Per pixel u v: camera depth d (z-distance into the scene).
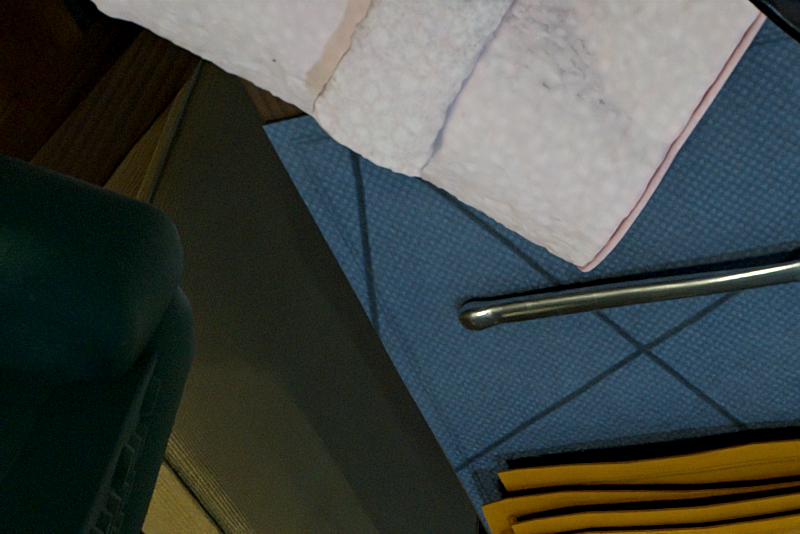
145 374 0.079
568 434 0.415
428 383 0.403
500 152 0.250
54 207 0.076
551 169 0.251
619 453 0.420
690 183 0.331
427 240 0.356
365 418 0.572
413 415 0.654
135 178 0.440
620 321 0.372
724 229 0.341
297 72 0.247
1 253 0.073
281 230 0.524
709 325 0.370
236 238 0.481
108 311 0.074
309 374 0.516
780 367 0.380
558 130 0.246
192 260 0.442
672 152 0.249
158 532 0.424
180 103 0.473
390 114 0.235
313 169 0.341
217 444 0.430
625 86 0.245
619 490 0.412
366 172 0.339
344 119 0.238
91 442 0.071
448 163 0.256
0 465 0.066
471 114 0.246
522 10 0.241
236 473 0.440
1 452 0.067
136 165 0.446
